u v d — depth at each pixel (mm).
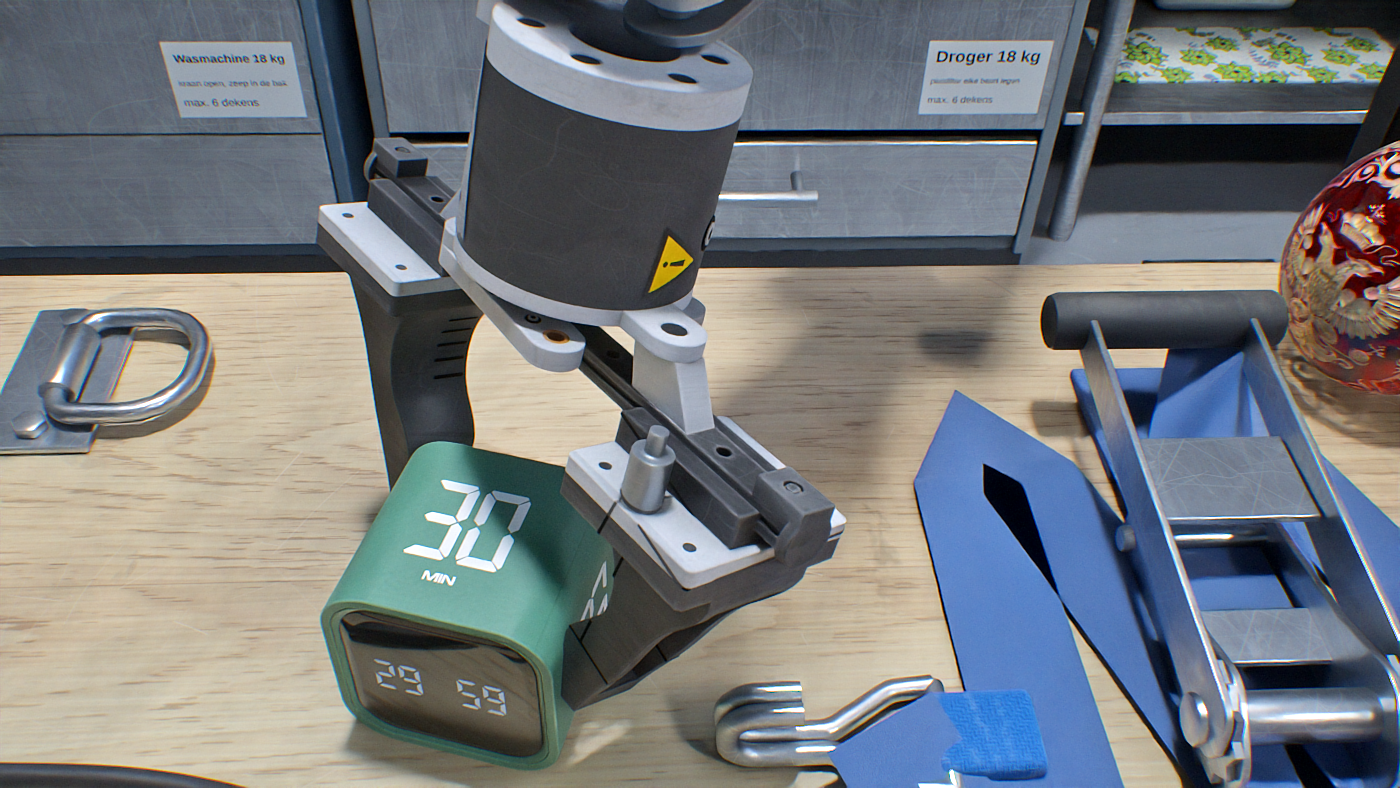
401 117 1596
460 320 357
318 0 1507
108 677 362
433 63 1548
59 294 479
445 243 304
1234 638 363
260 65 1537
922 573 395
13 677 361
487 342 466
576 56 260
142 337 463
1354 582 357
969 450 429
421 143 1626
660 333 276
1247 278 504
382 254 332
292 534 400
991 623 379
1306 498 377
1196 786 343
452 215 332
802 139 1655
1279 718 333
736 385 453
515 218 271
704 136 266
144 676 362
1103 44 1764
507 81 262
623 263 274
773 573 273
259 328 468
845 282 496
